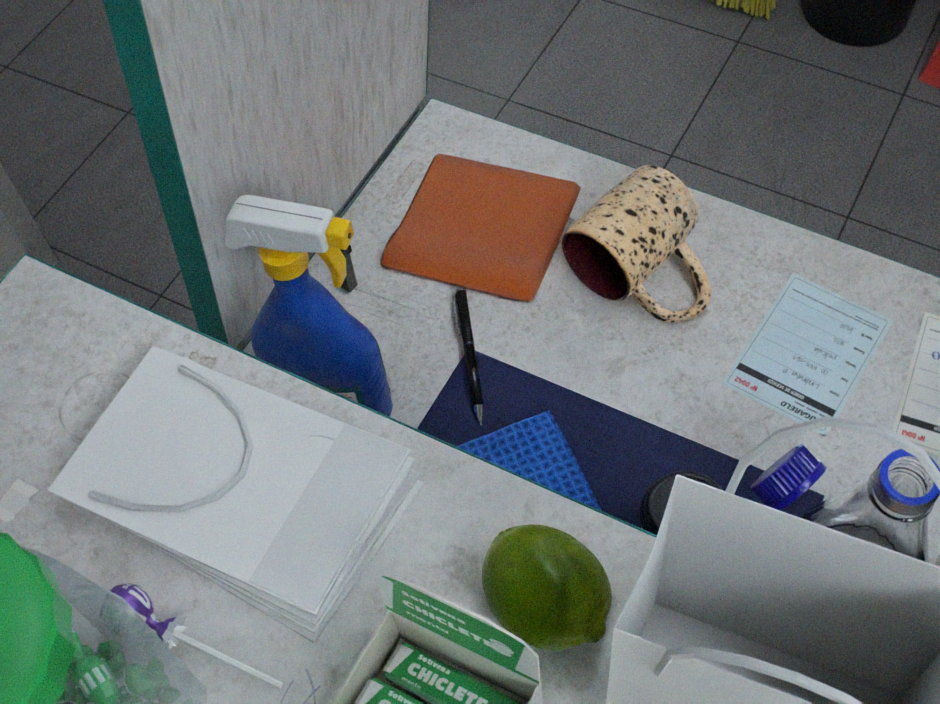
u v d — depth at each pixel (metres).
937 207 2.081
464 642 0.544
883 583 0.476
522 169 1.159
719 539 0.506
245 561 0.606
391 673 0.576
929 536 0.929
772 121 2.212
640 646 0.447
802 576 0.502
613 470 0.976
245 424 0.648
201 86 0.789
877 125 2.192
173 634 0.596
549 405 1.012
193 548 0.611
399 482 0.633
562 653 0.591
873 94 2.235
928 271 2.008
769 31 2.343
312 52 0.923
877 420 0.987
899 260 2.024
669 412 1.004
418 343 1.058
